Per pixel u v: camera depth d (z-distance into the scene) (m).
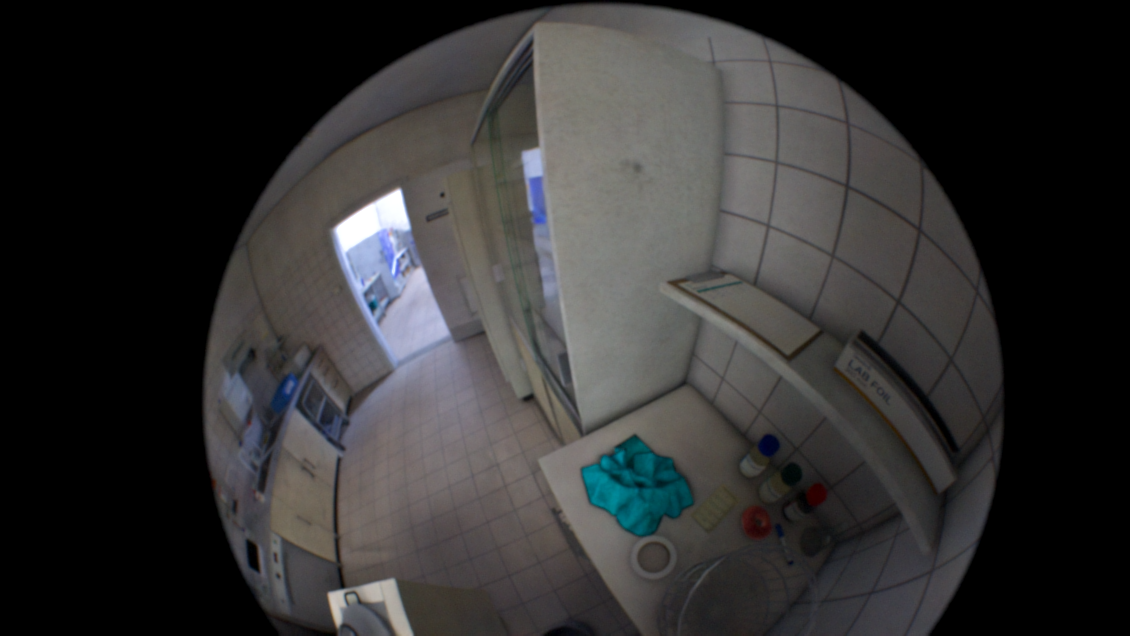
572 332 0.476
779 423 0.552
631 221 0.366
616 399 0.707
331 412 1.716
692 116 0.223
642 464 0.634
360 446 1.715
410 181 1.169
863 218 0.160
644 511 0.542
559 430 1.590
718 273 0.458
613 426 0.738
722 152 0.303
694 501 0.576
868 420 0.210
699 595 0.421
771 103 0.121
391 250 3.911
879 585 0.139
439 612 0.563
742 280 0.460
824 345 0.314
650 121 0.222
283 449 0.725
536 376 1.323
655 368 0.706
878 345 0.204
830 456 0.422
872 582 0.164
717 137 0.270
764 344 0.309
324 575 0.621
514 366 1.704
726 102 0.189
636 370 0.666
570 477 0.637
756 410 0.614
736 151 0.281
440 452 1.702
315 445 1.196
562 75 0.115
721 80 0.135
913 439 0.152
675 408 0.771
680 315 0.607
